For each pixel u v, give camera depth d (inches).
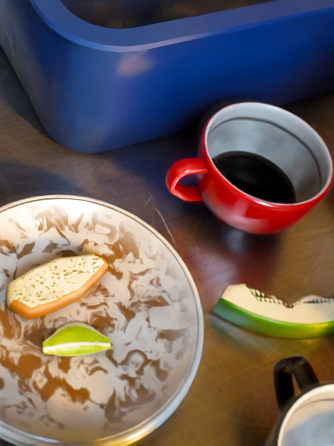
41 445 15.41
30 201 19.56
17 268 18.63
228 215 19.95
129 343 17.80
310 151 21.39
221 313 19.15
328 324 18.86
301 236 21.58
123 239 19.65
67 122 21.08
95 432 15.94
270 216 19.34
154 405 16.55
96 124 20.90
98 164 22.10
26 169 21.50
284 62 22.66
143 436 16.22
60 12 17.94
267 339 19.12
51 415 16.25
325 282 20.63
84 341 17.34
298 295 20.19
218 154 22.23
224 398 17.85
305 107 25.38
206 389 17.92
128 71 19.34
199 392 17.84
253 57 21.59
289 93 24.54
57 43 19.15
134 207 21.25
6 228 19.14
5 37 23.71
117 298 18.56
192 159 19.83
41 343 17.40
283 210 19.13
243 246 20.98
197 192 20.84
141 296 18.72
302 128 21.39
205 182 20.04
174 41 18.06
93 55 18.58
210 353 18.58
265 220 19.50
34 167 21.60
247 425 17.49
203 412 17.52
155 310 18.50
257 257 20.81
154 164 22.47
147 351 17.74
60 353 17.20
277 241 21.31
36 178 21.35
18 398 16.39
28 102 23.31
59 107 20.83
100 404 16.64
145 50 18.91
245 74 22.20
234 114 21.56
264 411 17.80
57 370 17.03
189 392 17.80
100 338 17.37
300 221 20.19
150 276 19.10
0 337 17.32
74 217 19.77
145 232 19.58
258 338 19.09
